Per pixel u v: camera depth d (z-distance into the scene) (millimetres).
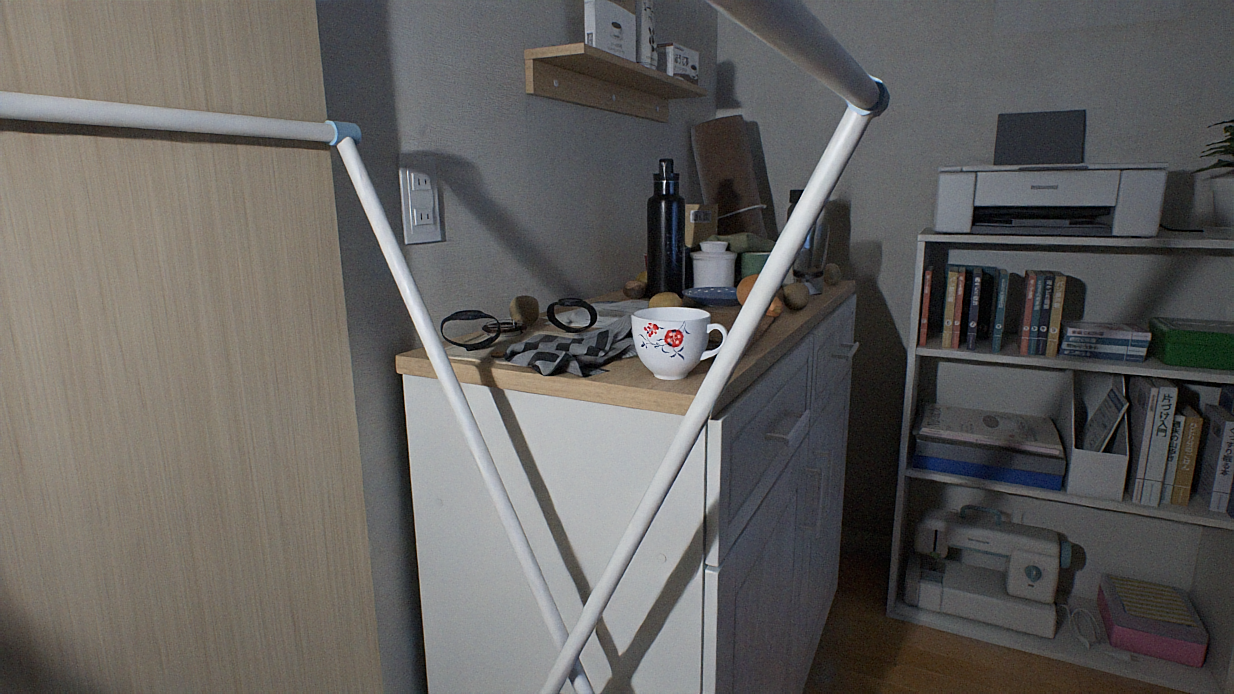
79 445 553
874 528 2000
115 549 584
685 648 784
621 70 1230
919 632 1644
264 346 693
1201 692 1430
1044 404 1708
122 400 578
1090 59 1558
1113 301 1601
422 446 912
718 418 718
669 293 1101
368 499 901
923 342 1569
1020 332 1517
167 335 607
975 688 1459
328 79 788
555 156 1232
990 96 1659
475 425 729
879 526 1992
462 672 965
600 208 1400
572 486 812
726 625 798
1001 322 1489
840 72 336
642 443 756
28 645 533
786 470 1029
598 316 1135
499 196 1095
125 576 593
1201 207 1521
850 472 1999
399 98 888
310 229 730
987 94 1661
